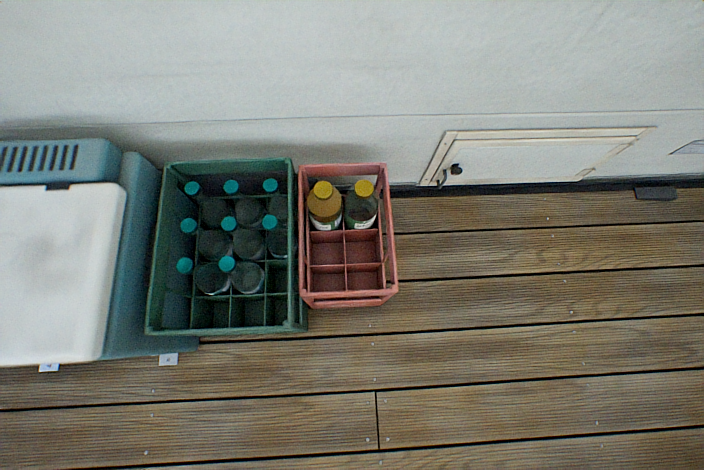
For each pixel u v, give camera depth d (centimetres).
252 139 75.3
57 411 84.7
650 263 100.2
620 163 95.2
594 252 100.9
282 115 67.7
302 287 65.4
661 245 102.1
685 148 88.3
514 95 65.0
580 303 96.0
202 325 83.7
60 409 84.9
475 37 51.6
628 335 93.7
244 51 52.1
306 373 88.9
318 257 97.0
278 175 90.3
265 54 52.9
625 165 96.6
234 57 53.1
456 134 76.2
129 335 58.9
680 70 60.4
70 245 53.7
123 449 82.5
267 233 86.4
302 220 71.0
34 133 68.9
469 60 56.0
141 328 62.6
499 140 78.7
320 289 94.3
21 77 54.7
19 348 48.9
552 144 80.8
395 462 83.1
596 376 90.4
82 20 45.7
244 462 82.3
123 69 54.1
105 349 53.6
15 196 55.9
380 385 88.4
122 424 84.2
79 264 52.8
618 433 86.8
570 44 53.6
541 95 65.3
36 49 49.7
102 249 53.9
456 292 96.2
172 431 84.0
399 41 51.7
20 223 54.6
